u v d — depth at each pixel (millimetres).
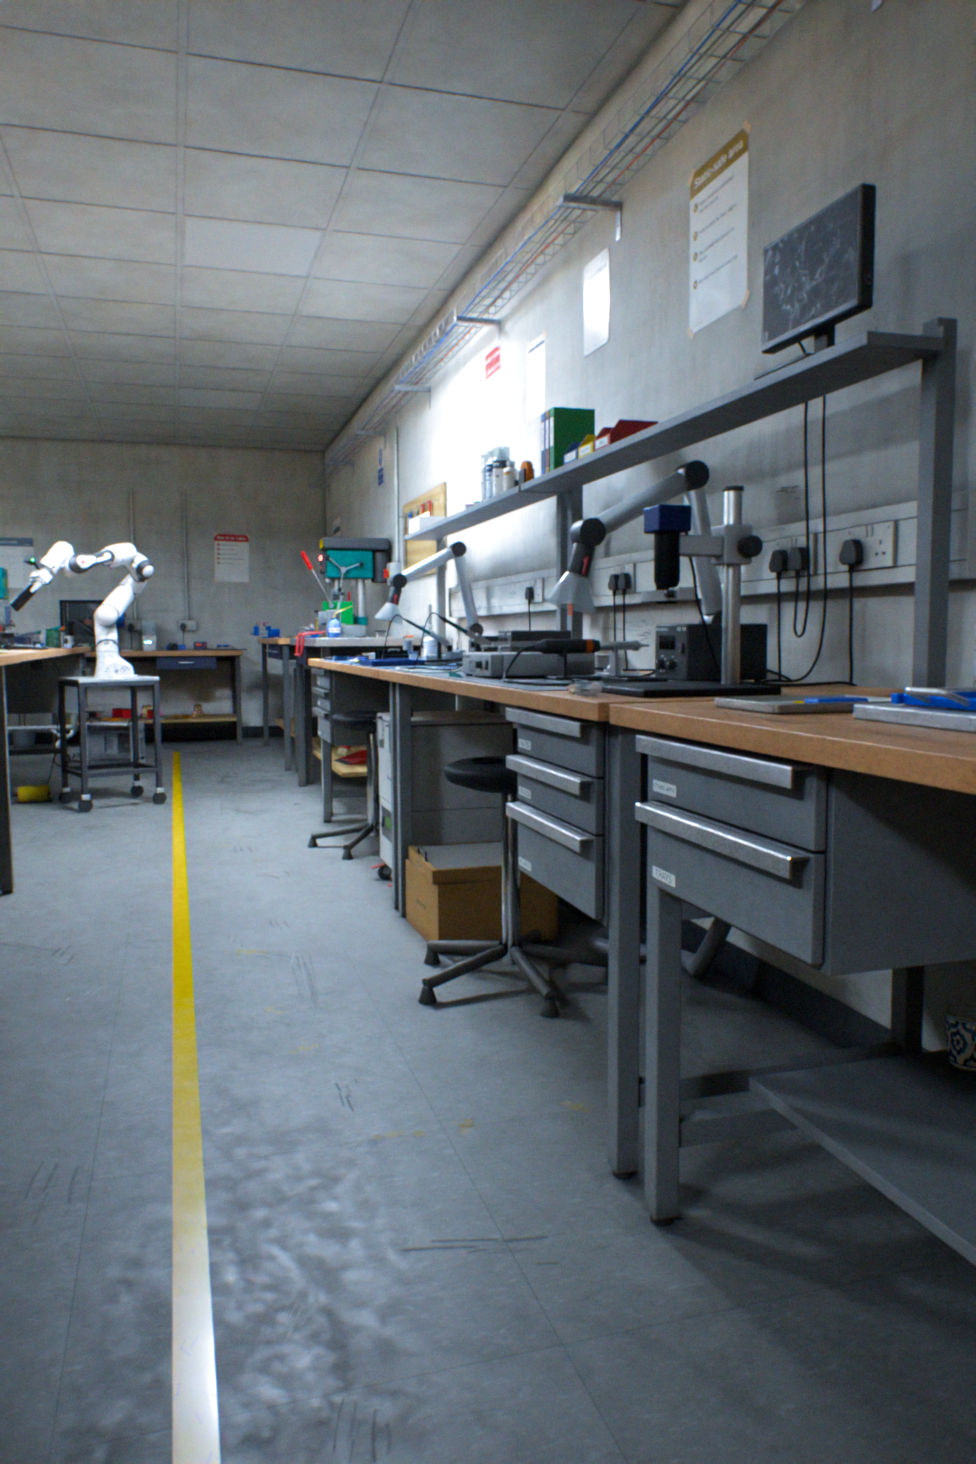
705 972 2636
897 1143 1394
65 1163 1790
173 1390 1248
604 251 3353
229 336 5855
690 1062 2199
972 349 1843
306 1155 1813
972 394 1847
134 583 5597
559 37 2953
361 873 3979
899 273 2020
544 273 3892
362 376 6771
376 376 6774
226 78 3159
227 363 6430
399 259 4677
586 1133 1888
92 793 6080
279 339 5920
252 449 9279
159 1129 1912
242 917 3361
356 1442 1166
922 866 1156
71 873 4006
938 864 1162
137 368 6539
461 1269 1484
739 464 2606
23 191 3947
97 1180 1733
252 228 4317
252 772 6991
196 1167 1773
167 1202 1664
